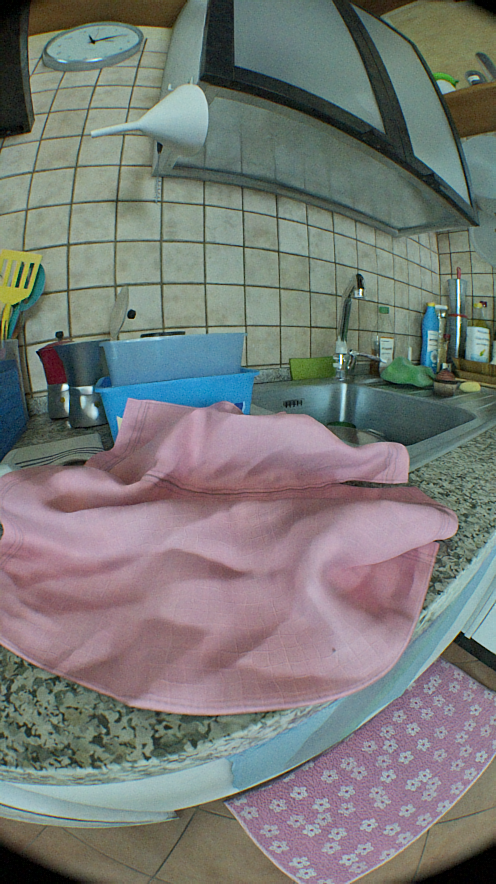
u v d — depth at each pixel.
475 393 0.653
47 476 0.155
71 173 0.398
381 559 0.128
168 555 0.129
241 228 0.621
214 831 0.201
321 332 0.813
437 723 0.429
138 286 0.559
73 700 0.064
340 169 0.480
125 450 0.291
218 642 0.096
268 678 0.082
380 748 0.412
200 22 0.138
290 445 0.203
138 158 0.452
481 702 0.429
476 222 0.552
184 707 0.067
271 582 0.122
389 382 0.782
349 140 0.350
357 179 0.514
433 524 0.134
